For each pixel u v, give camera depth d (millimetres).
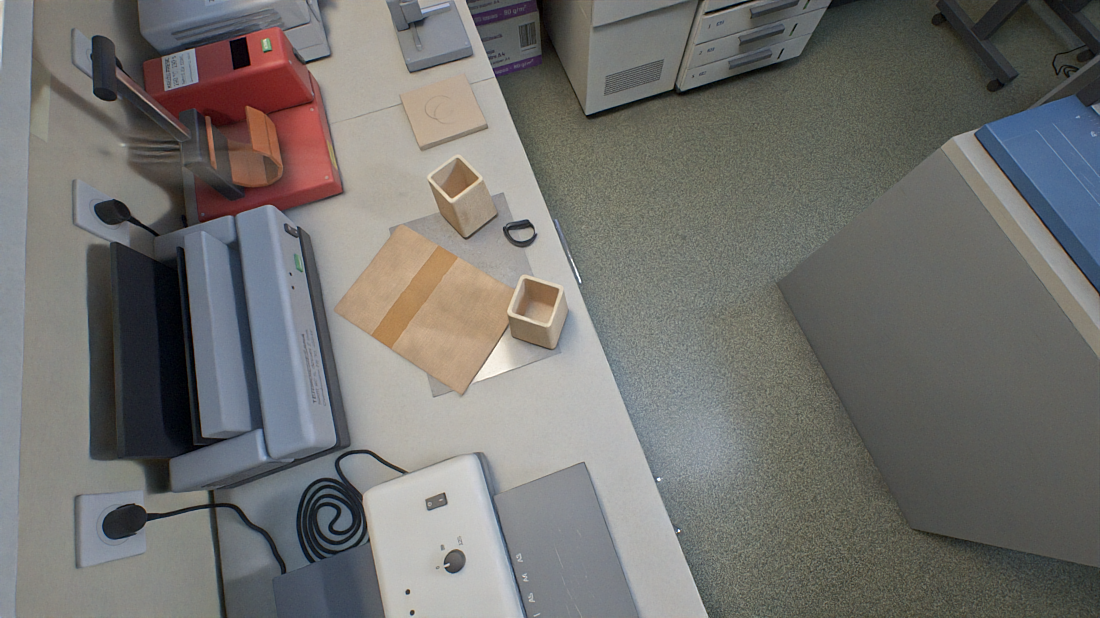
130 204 780
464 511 616
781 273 1798
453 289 823
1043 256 878
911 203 1110
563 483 677
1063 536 1020
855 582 1456
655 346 1713
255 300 692
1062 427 946
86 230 675
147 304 666
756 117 2039
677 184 1935
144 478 635
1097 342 840
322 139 883
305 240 829
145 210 809
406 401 769
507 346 793
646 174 1954
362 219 882
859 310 1398
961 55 2133
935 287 1122
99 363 627
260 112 810
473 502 620
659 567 684
